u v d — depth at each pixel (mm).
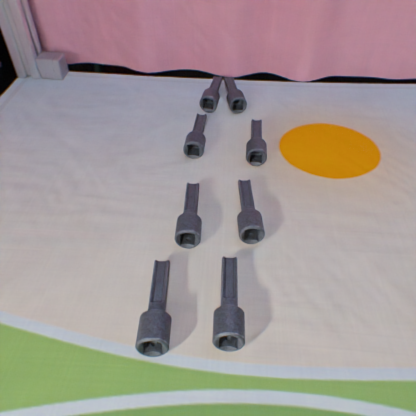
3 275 339
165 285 315
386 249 365
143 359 288
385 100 558
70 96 555
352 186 428
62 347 294
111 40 604
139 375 280
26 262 349
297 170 446
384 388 277
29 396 270
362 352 295
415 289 335
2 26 543
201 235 374
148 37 579
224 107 542
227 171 443
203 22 573
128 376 279
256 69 614
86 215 391
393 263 354
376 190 423
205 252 359
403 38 569
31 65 574
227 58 588
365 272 346
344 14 555
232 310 291
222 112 533
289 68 595
